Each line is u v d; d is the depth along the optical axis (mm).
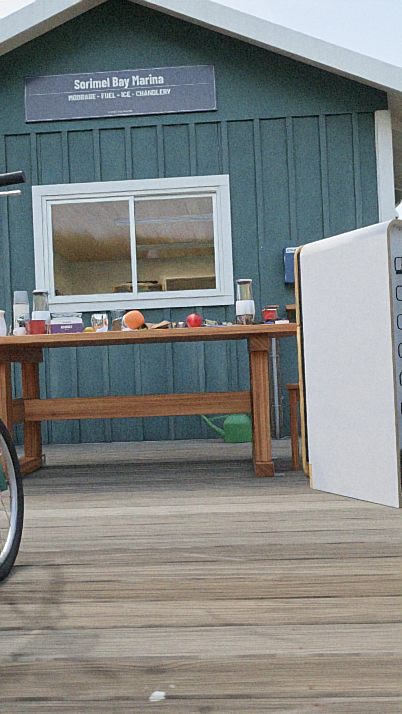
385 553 1772
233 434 4366
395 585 1520
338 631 1278
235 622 1341
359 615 1350
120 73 4685
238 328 2951
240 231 4669
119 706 1028
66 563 1803
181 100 4658
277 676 1104
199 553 1845
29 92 4722
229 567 1706
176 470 3331
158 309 4700
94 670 1154
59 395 4738
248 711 997
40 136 4757
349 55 4266
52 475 3337
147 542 1985
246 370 4661
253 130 4668
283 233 4651
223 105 4662
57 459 3931
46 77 4716
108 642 1271
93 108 4695
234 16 4310
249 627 1315
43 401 3385
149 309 4704
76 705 1036
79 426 4722
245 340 4663
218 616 1377
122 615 1405
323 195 4618
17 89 4749
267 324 2945
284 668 1132
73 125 4724
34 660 1213
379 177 4582
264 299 4637
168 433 4691
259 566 1704
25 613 1440
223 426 4669
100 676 1130
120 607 1452
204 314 4681
